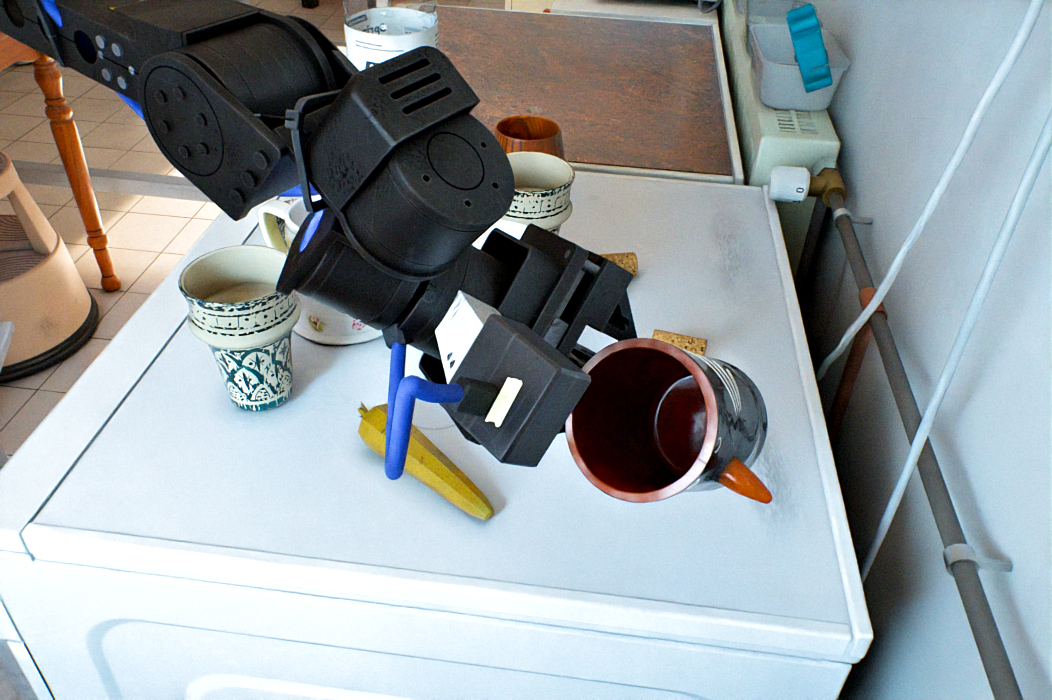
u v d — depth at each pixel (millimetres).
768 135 963
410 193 325
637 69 1276
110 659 641
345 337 719
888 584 731
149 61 365
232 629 590
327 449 625
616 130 1095
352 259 372
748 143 1110
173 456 614
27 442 621
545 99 1170
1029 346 535
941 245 691
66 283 2020
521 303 401
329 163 342
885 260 825
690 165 1020
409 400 290
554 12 1512
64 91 3341
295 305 619
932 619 635
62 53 425
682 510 590
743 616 522
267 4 4328
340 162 338
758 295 807
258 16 397
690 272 835
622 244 873
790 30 944
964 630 583
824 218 1074
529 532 570
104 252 2201
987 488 571
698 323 767
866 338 766
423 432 643
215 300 639
